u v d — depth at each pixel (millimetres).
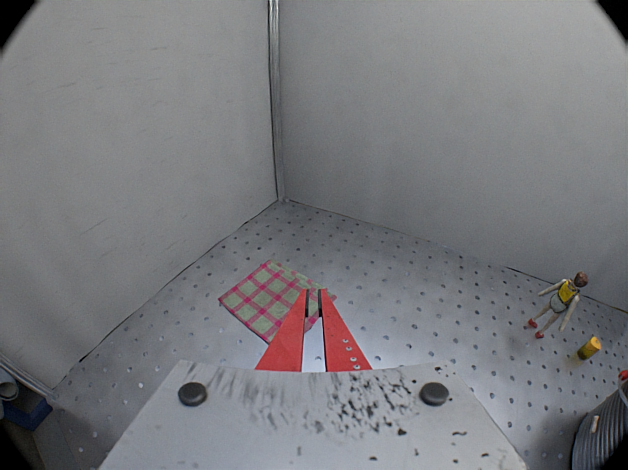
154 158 409
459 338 412
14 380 346
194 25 339
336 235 709
